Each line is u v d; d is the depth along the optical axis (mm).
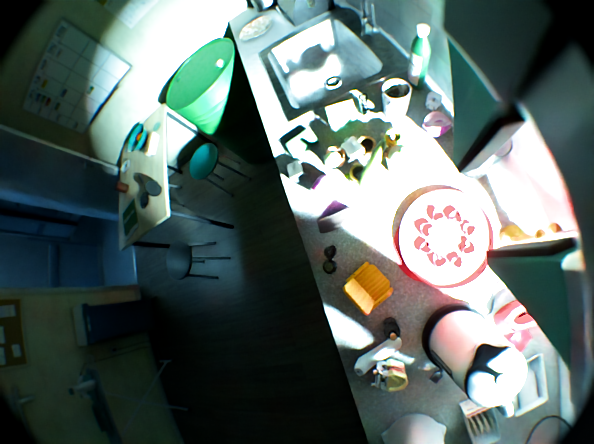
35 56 560
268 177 1770
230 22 1002
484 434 302
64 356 1183
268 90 753
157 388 1899
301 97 890
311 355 1413
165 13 818
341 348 520
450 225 460
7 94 589
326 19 709
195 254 1975
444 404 388
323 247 582
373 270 516
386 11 501
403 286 488
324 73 865
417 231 491
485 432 306
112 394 1284
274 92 739
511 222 397
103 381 1408
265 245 1685
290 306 1532
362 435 1158
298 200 632
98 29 692
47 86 767
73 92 933
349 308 531
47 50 584
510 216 400
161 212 1157
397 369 419
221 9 929
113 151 1629
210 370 1730
